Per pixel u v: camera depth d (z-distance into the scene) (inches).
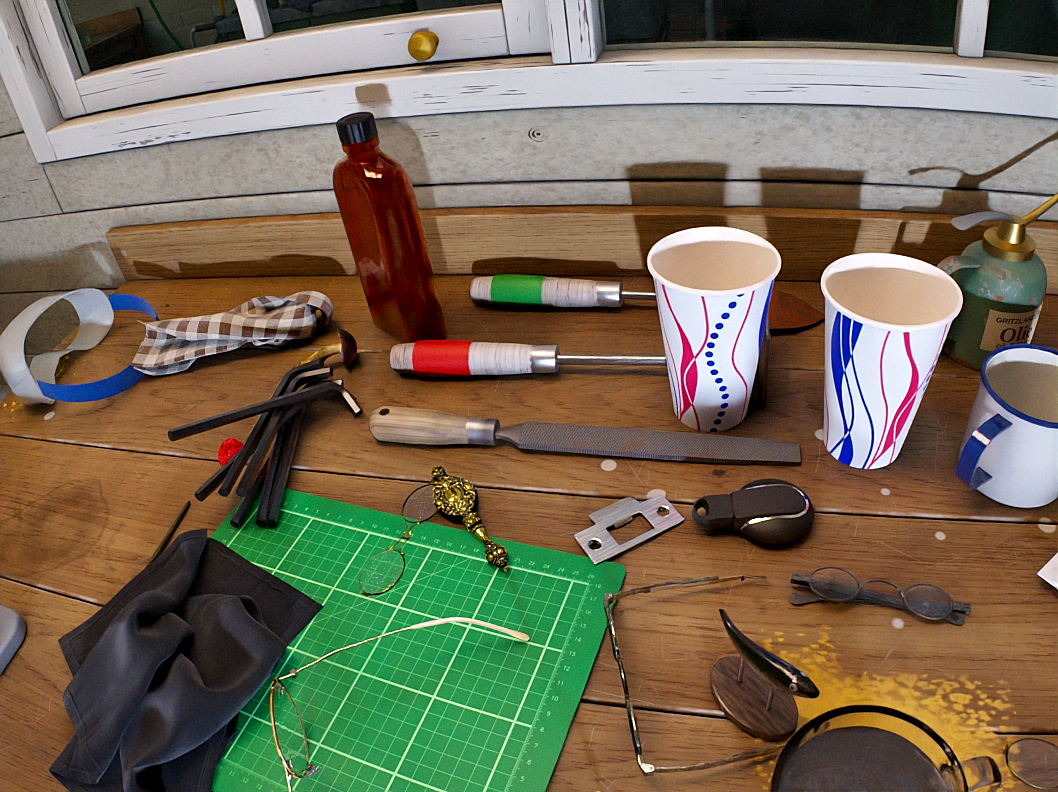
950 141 23.17
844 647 15.74
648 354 24.99
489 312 28.24
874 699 14.60
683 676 15.84
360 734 15.48
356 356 27.08
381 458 22.62
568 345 25.95
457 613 17.75
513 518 20.12
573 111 25.92
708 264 21.11
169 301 32.79
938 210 24.93
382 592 18.46
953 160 23.56
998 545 17.07
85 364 29.53
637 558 18.55
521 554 18.94
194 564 19.03
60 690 17.01
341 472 22.43
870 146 24.09
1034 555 16.62
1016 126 22.13
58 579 20.11
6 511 22.77
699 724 14.88
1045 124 21.75
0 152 32.68
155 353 27.85
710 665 15.95
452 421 22.27
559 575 18.27
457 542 19.51
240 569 19.53
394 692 16.23
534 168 27.73
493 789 14.22
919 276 18.20
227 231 31.89
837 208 25.94
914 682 14.76
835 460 20.15
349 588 18.71
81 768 14.92
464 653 16.85
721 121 24.90
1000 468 17.43
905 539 17.74
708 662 16.02
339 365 26.78
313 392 23.62
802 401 22.20
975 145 22.99
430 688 16.22
